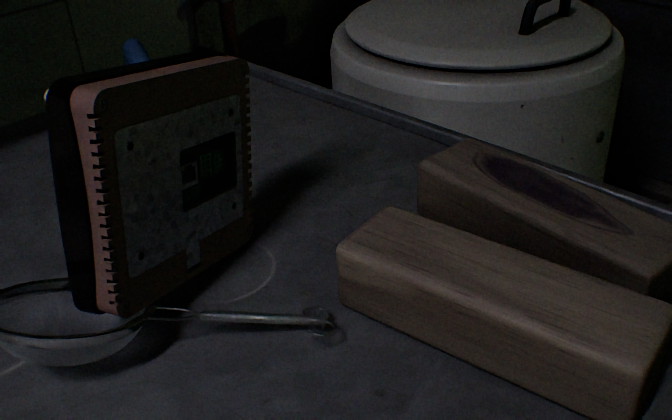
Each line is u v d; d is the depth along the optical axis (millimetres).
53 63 648
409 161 532
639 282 337
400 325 360
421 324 349
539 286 326
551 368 307
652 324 299
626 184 1023
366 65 659
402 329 361
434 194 438
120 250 334
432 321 343
